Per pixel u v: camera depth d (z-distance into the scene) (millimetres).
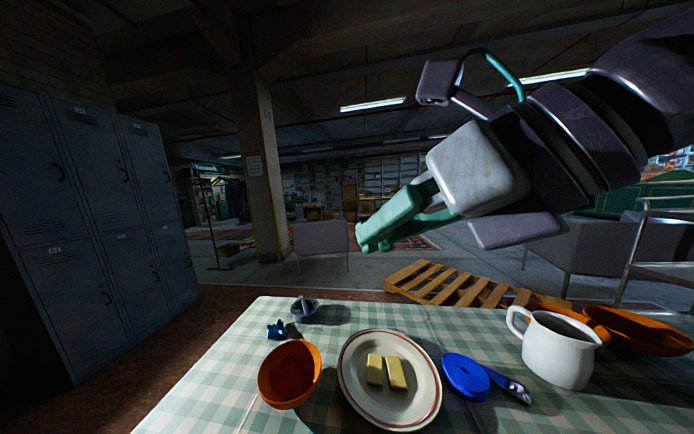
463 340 421
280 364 371
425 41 2783
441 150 105
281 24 2147
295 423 292
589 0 2298
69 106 1107
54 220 1041
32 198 974
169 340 1422
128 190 1373
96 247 1201
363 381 343
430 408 286
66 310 1074
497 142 87
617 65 70
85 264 1152
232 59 2228
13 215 920
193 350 1314
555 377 314
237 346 448
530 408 291
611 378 324
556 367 310
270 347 439
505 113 93
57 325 1041
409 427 265
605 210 3915
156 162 1565
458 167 97
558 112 77
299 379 352
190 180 6646
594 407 286
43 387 1120
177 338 1437
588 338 310
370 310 543
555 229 86
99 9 1450
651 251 1250
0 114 895
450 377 322
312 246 2244
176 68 2500
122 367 1218
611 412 279
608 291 1634
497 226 104
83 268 1143
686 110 61
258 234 2806
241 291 2063
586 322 396
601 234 1336
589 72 81
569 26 2215
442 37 2729
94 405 1000
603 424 267
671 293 1553
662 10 2079
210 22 1863
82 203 1147
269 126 2620
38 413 980
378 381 333
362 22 1998
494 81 4102
